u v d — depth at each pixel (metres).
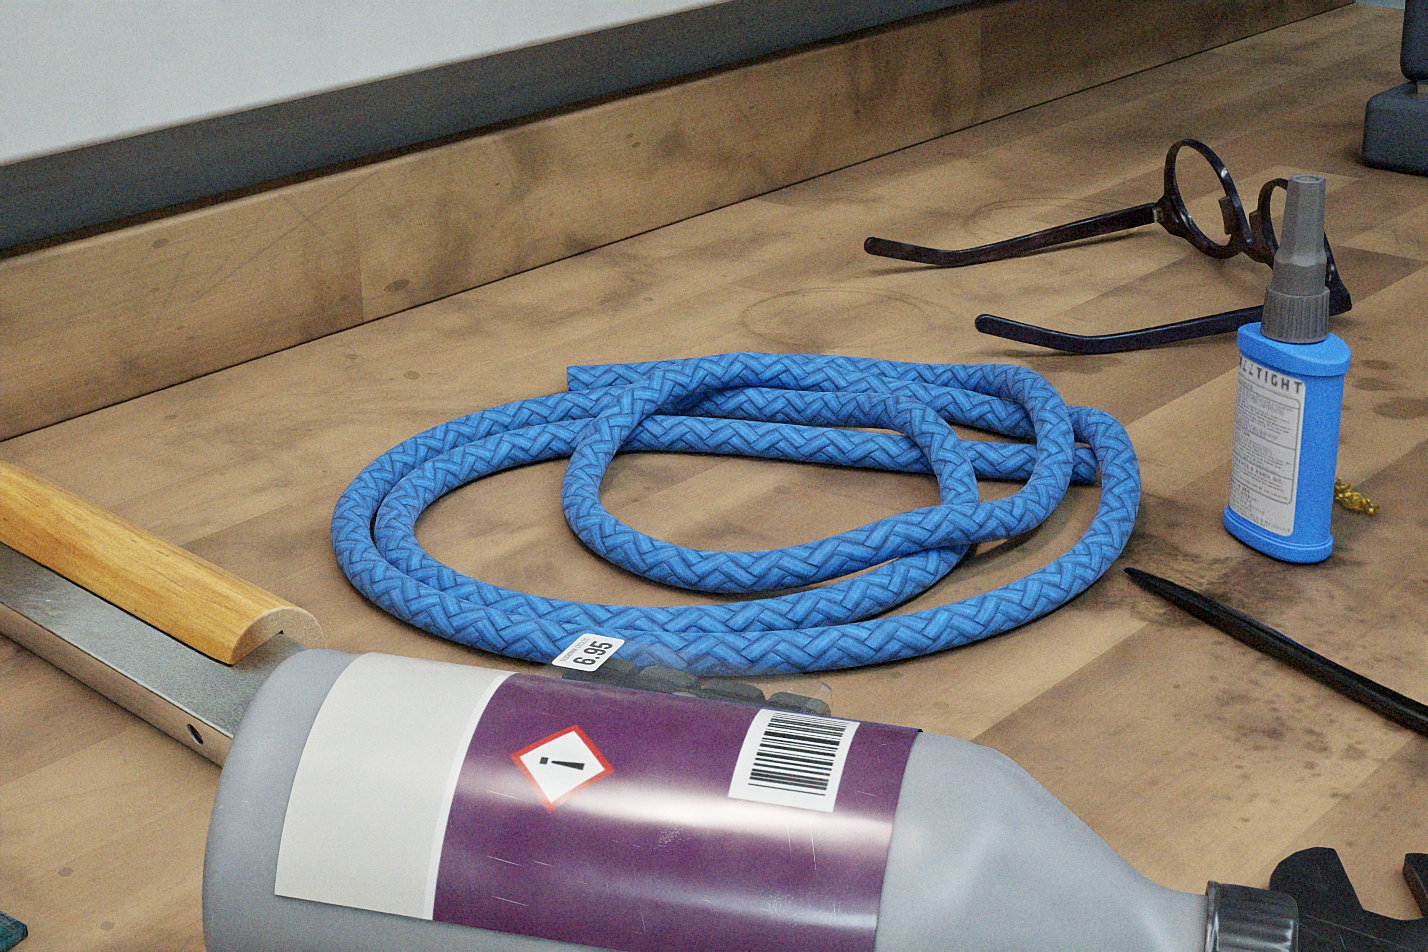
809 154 1.082
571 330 0.880
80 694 0.601
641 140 0.988
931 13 1.154
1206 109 1.216
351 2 0.805
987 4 1.175
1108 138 1.158
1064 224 0.969
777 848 0.400
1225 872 0.514
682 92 1.001
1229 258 0.960
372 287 0.887
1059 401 0.728
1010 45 1.193
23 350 0.772
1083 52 1.250
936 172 1.098
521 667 0.613
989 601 0.621
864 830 0.400
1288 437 0.657
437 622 0.622
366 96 0.892
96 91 0.733
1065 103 1.233
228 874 0.415
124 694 0.586
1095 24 1.253
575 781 0.410
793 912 0.396
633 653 0.600
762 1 1.064
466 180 0.913
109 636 0.595
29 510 0.644
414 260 0.901
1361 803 0.542
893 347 0.857
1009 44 1.192
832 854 0.398
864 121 1.109
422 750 0.417
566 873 0.403
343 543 0.665
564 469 0.746
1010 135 1.167
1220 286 0.923
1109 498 0.678
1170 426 0.776
